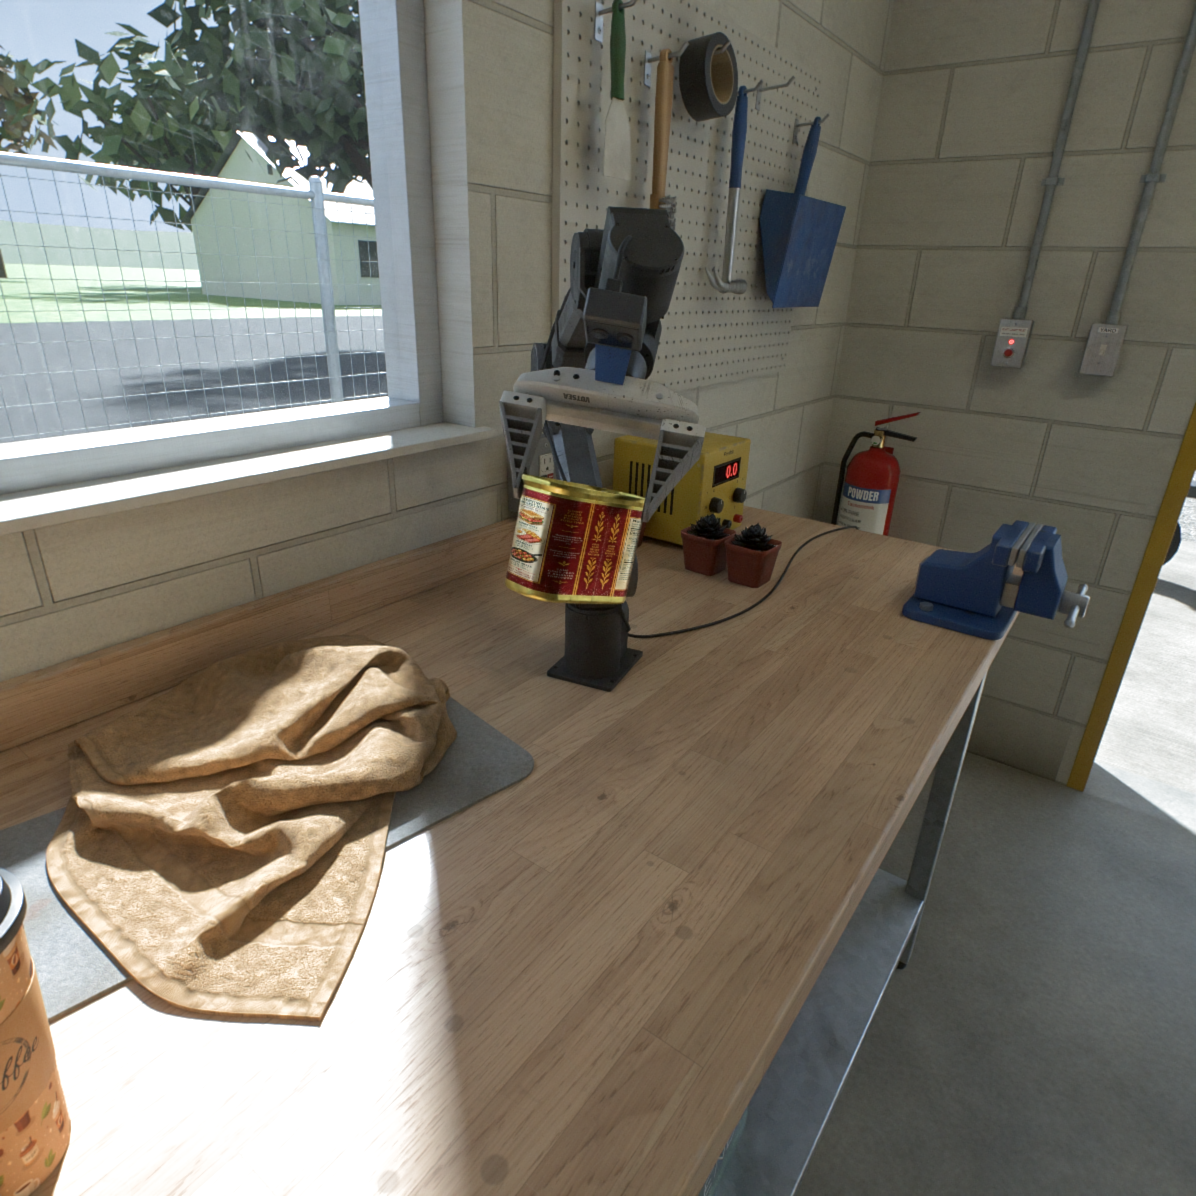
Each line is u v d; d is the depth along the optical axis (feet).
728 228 4.637
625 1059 1.436
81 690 2.388
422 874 1.858
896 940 4.592
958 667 2.977
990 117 6.006
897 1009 4.892
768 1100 3.666
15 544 2.199
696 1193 1.321
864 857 1.967
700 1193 2.971
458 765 2.258
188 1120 1.307
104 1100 1.333
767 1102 3.657
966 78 6.023
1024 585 3.207
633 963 1.638
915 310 6.739
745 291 5.270
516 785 2.194
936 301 6.619
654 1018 1.518
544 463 3.784
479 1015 1.511
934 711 2.660
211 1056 1.414
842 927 1.862
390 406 3.410
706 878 1.879
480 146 3.177
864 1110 4.285
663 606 3.432
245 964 1.588
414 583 3.427
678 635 3.158
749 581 3.666
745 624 3.282
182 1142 1.274
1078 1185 3.962
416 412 3.534
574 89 3.458
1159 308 5.741
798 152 5.375
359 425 3.299
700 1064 1.432
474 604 3.380
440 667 2.832
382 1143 1.284
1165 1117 4.307
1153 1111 4.336
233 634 2.764
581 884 1.846
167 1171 1.233
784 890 1.851
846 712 2.634
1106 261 5.845
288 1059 1.414
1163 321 5.750
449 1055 1.432
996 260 6.267
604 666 2.744
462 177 3.178
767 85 4.804
